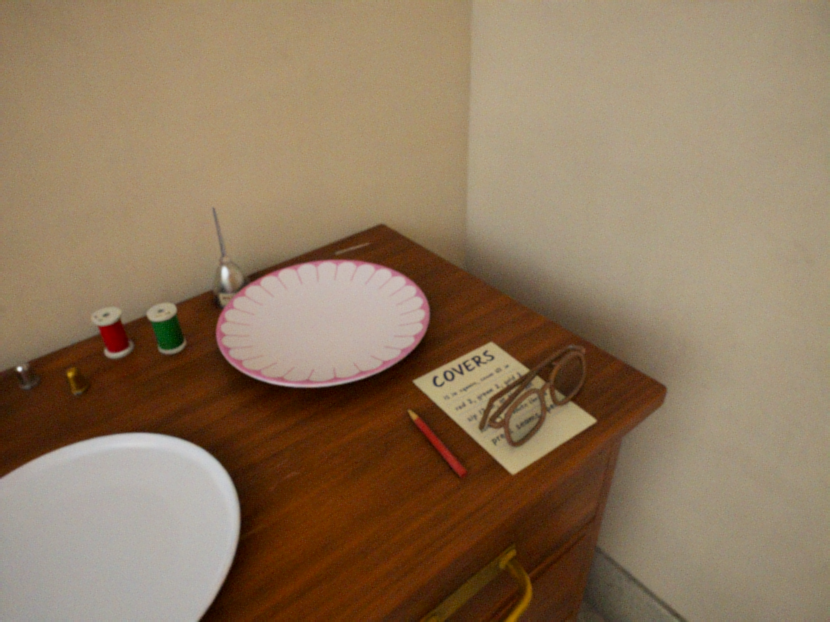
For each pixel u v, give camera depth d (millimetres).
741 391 730
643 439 886
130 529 457
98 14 557
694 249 706
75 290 652
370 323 654
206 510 465
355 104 773
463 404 564
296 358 607
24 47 533
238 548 450
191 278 734
